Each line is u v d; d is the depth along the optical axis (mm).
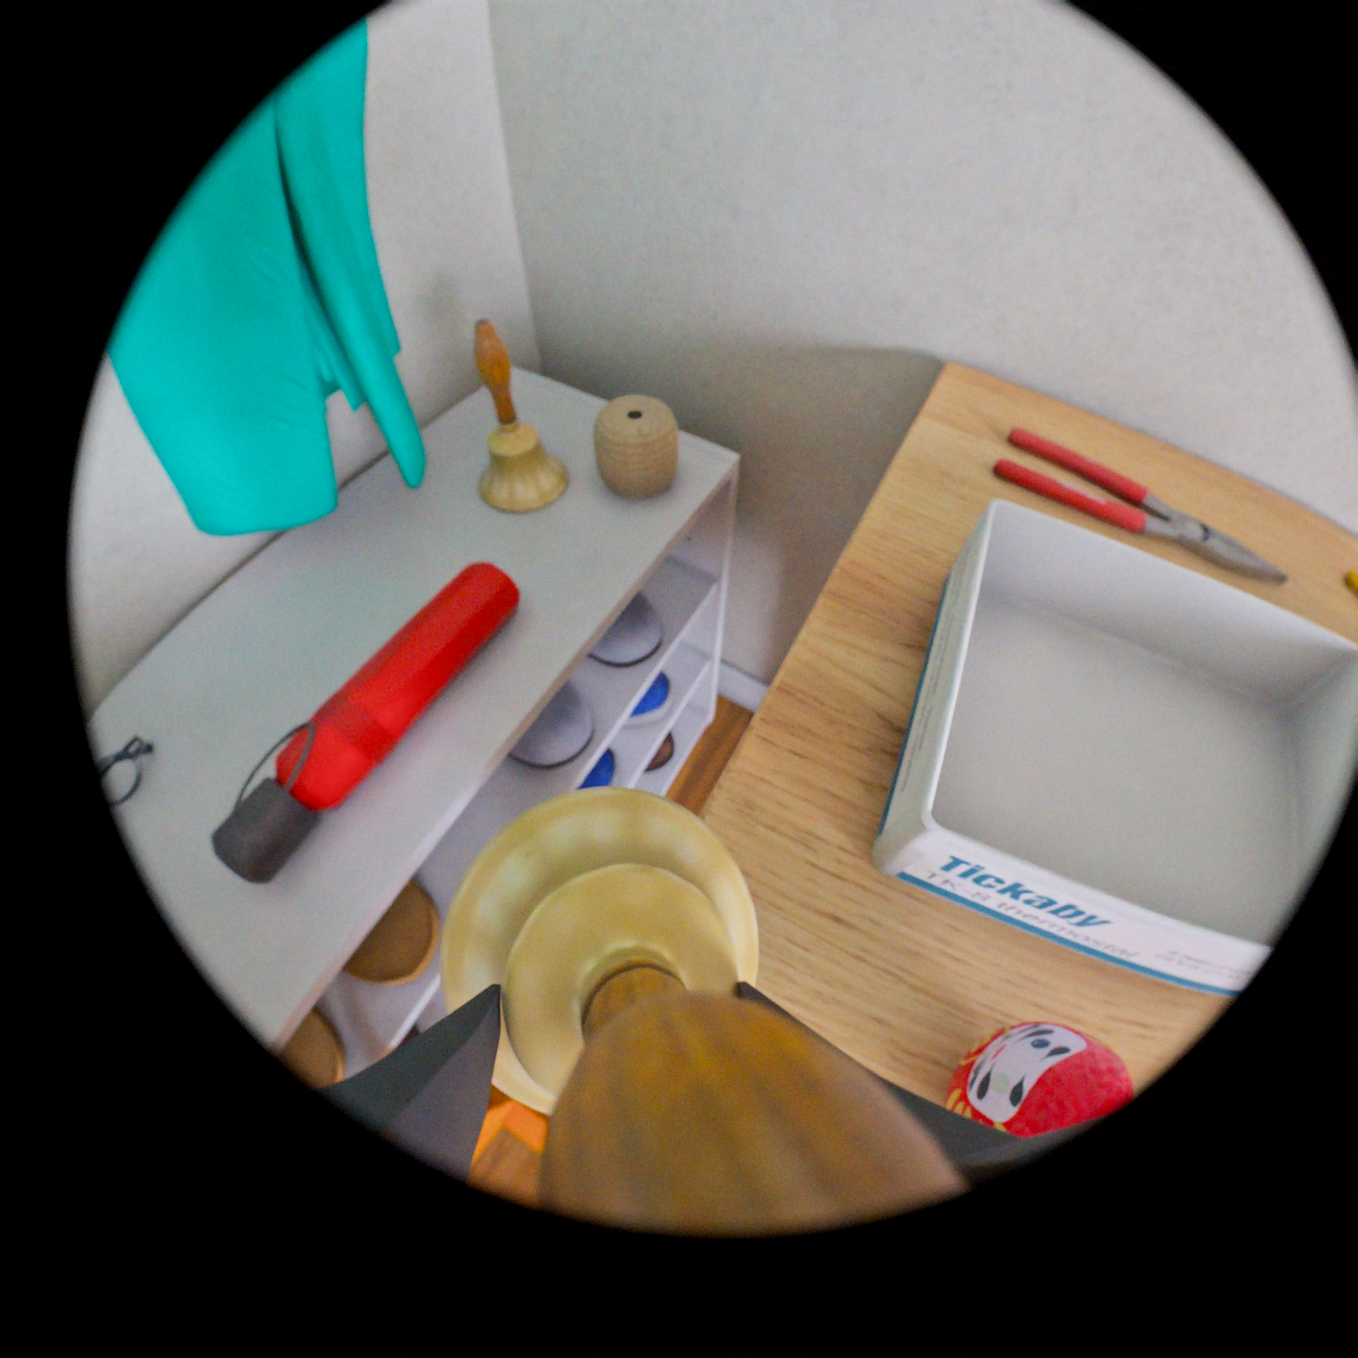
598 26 404
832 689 260
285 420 356
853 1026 179
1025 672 268
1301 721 246
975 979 189
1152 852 216
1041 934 192
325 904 303
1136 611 266
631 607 624
